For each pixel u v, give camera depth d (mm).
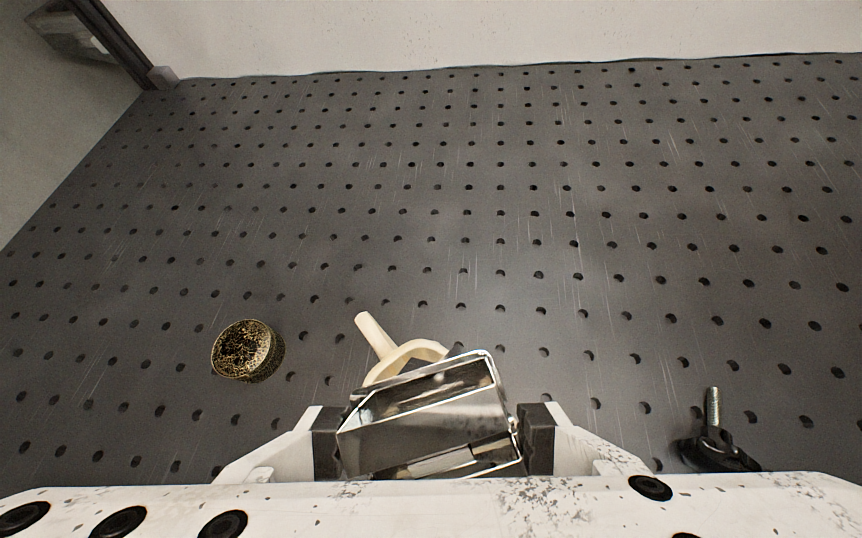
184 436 382
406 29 654
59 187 632
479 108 633
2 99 1148
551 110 611
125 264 521
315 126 653
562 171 533
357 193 551
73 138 1350
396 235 499
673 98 596
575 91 632
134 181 620
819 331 375
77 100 1360
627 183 508
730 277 417
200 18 674
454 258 469
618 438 341
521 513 66
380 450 101
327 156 605
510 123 603
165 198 589
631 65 657
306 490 73
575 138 568
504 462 120
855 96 556
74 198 612
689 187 493
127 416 400
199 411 401
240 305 463
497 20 630
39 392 426
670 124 563
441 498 70
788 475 76
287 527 63
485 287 442
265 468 89
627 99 606
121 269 516
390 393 126
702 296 408
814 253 422
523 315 417
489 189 528
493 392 102
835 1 558
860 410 334
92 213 587
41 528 64
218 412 392
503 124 610
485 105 636
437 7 621
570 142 564
